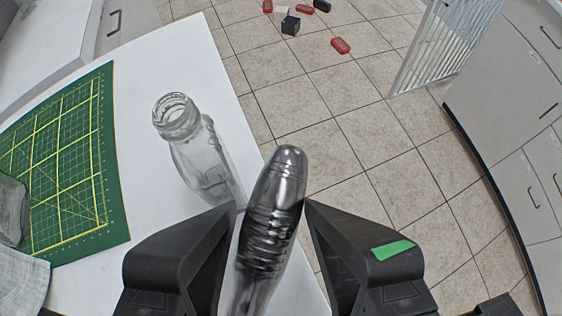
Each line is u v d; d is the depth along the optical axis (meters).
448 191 1.136
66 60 0.275
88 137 0.218
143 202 0.196
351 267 0.080
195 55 0.258
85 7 0.335
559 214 0.677
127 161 0.210
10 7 0.377
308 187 1.159
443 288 0.956
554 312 0.687
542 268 0.788
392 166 1.193
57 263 0.167
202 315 0.090
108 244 0.177
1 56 0.318
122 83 0.248
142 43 0.273
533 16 0.548
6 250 0.164
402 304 0.062
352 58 1.464
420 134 1.260
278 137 1.259
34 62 0.286
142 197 0.197
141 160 0.211
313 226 0.127
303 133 1.265
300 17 1.623
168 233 0.086
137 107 0.234
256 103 1.337
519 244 0.999
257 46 1.508
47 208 0.188
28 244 0.171
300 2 1.701
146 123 0.226
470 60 0.941
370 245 0.077
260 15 1.640
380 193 1.142
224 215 0.116
